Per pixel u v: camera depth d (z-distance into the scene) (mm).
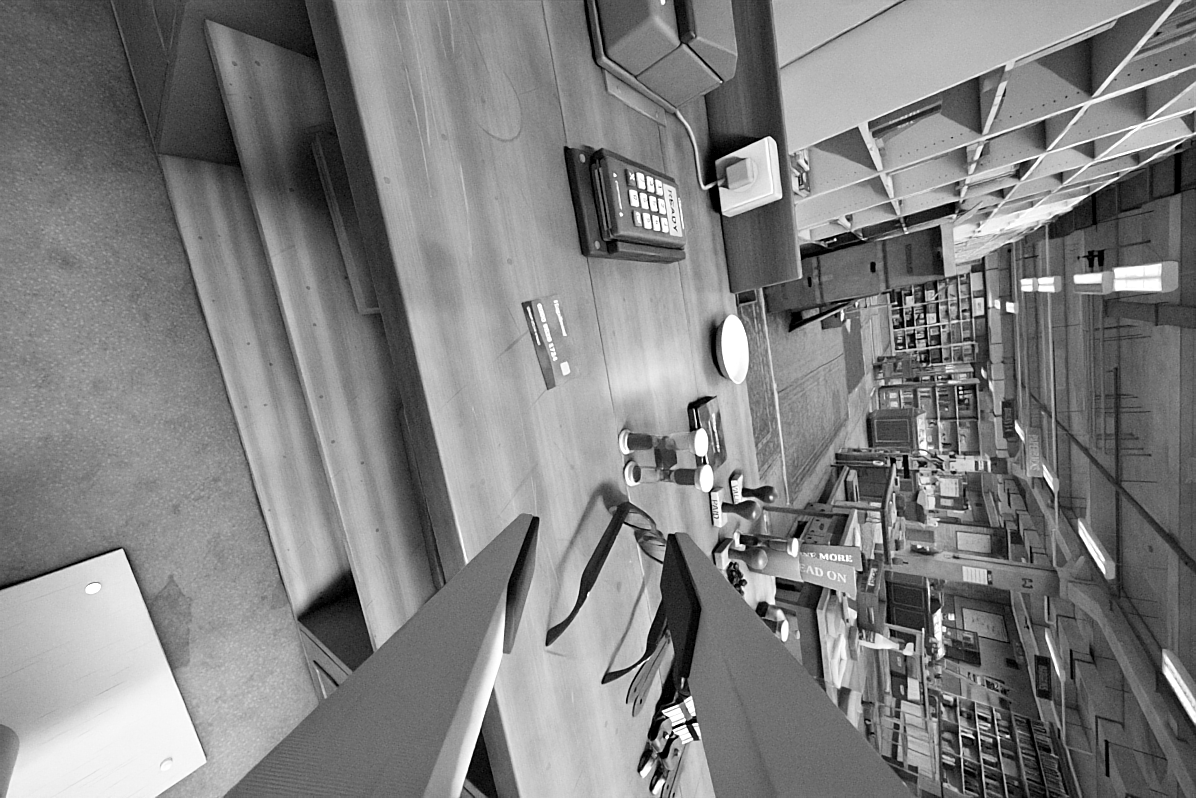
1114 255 6065
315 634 838
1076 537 7310
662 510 550
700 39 475
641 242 496
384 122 292
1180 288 3917
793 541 665
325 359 624
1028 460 7214
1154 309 4166
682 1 458
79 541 759
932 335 14877
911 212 3075
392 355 323
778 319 4289
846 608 1952
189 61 599
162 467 845
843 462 6135
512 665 351
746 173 653
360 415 657
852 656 2309
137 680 794
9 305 715
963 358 14288
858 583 2531
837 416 6501
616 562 468
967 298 13967
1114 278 4561
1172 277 3567
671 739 522
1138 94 1907
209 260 833
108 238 806
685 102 598
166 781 816
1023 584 7463
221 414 919
